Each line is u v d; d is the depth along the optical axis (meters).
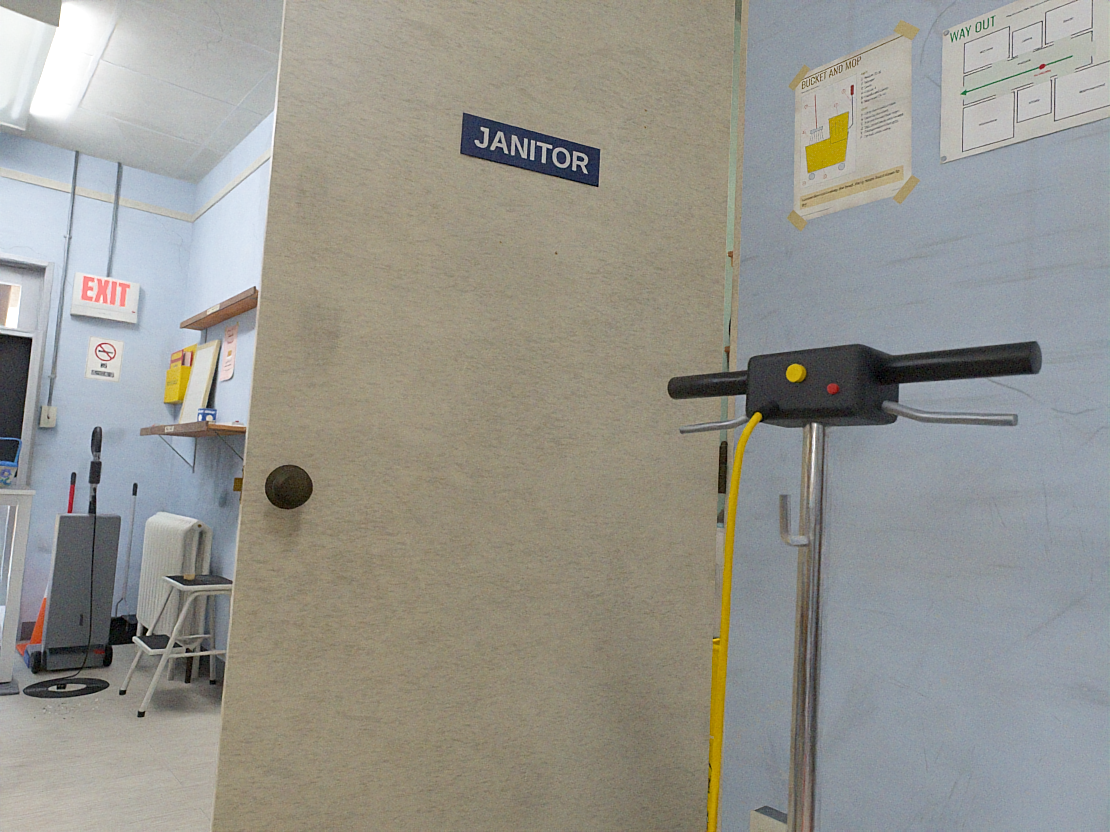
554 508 1.316
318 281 1.168
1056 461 1.045
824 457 0.865
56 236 4.376
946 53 1.216
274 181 1.148
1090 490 1.012
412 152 1.243
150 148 4.350
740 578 1.420
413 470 1.214
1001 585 1.083
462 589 1.238
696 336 1.464
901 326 1.230
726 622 0.807
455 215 1.269
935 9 1.239
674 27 1.483
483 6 1.312
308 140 1.173
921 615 1.163
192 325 4.287
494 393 1.280
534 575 1.293
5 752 2.601
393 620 1.187
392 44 1.239
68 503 4.305
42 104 3.887
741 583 1.417
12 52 3.322
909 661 1.170
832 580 1.279
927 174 1.222
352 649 1.159
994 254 1.133
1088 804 0.982
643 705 1.369
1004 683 1.068
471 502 1.252
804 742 0.834
